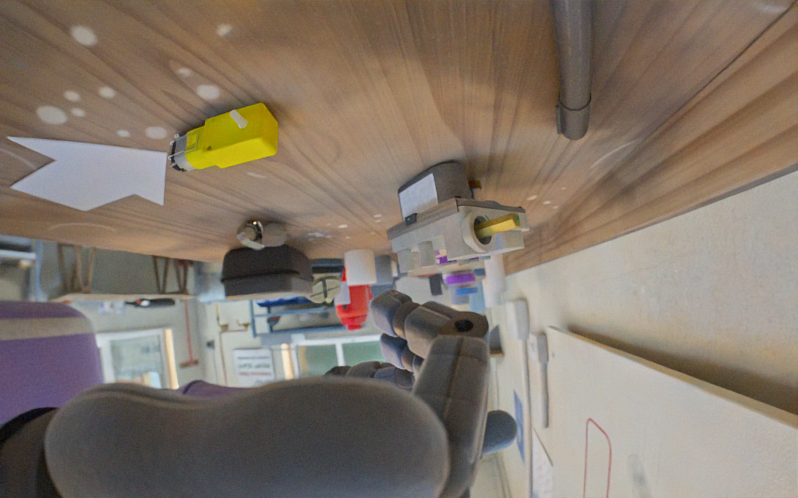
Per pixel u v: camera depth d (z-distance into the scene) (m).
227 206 0.240
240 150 0.124
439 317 0.092
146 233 0.257
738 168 0.101
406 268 0.251
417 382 0.071
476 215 0.190
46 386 0.212
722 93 0.097
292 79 0.110
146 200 0.186
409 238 0.236
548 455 0.643
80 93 0.072
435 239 0.226
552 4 0.070
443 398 0.063
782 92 0.062
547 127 0.173
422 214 0.218
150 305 2.087
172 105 0.103
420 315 0.095
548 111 0.154
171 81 0.089
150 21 0.059
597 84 0.124
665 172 0.167
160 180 0.163
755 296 0.113
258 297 0.415
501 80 0.126
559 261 0.500
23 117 0.064
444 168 0.215
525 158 0.222
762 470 0.077
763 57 0.064
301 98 0.125
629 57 0.100
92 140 0.101
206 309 2.981
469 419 0.058
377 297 0.112
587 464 0.329
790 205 0.082
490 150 0.206
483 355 0.074
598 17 0.081
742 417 0.098
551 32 0.092
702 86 0.109
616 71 0.112
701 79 0.103
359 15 0.083
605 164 0.236
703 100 0.112
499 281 0.661
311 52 0.097
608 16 0.079
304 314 2.489
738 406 0.102
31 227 0.156
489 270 0.670
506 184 0.283
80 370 0.275
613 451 0.258
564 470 0.427
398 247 0.250
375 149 0.189
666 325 0.212
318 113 0.139
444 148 0.198
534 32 0.093
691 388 0.146
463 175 0.220
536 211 0.404
